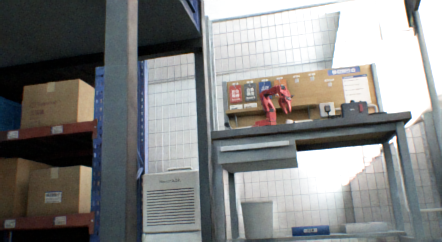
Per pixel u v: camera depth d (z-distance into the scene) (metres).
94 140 2.013
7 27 0.797
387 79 2.658
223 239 1.944
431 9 1.701
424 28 1.737
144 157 2.527
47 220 1.956
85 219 1.914
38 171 2.111
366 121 1.899
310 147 2.343
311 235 2.049
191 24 0.826
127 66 0.455
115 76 0.454
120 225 0.407
